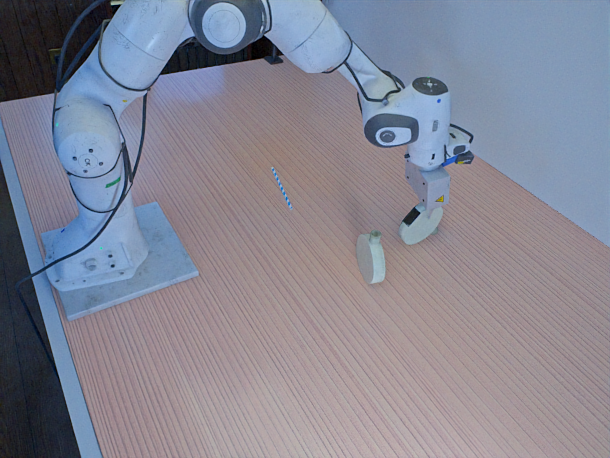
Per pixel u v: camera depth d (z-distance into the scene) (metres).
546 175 1.413
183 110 1.688
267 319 1.047
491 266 1.223
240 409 0.890
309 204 1.353
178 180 1.389
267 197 1.362
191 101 1.741
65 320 1.005
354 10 1.920
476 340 1.047
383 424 0.889
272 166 1.476
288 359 0.977
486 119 1.536
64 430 1.627
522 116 1.423
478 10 1.442
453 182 1.486
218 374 0.940
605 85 1.197
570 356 1.034
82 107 0.857
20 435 1.603
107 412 0.866
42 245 1.159
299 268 1.167
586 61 1.219
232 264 1.160
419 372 0.977
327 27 0.857
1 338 1.871
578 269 1.239
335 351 1.000
